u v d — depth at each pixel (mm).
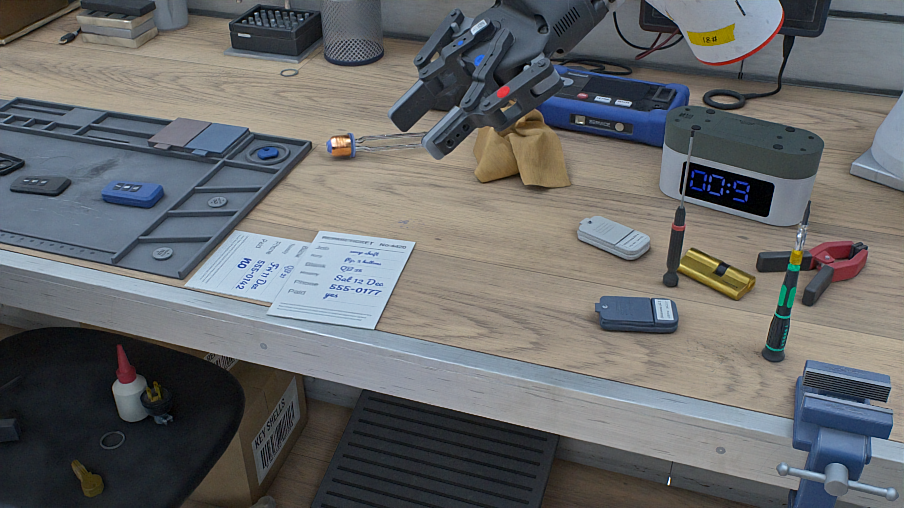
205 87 1305
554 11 674
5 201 1045
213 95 1282
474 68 708
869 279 905
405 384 844
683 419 757
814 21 1162
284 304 880
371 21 1336
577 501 1733
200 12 1557
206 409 1218
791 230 979
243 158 1122
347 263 935
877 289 891
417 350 825
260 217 1015
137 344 1350
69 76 1343
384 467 1728
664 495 1742
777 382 784
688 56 1310
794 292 768
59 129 1194
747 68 1291
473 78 682
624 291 894
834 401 675
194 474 1127
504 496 1663
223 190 1053
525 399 804
